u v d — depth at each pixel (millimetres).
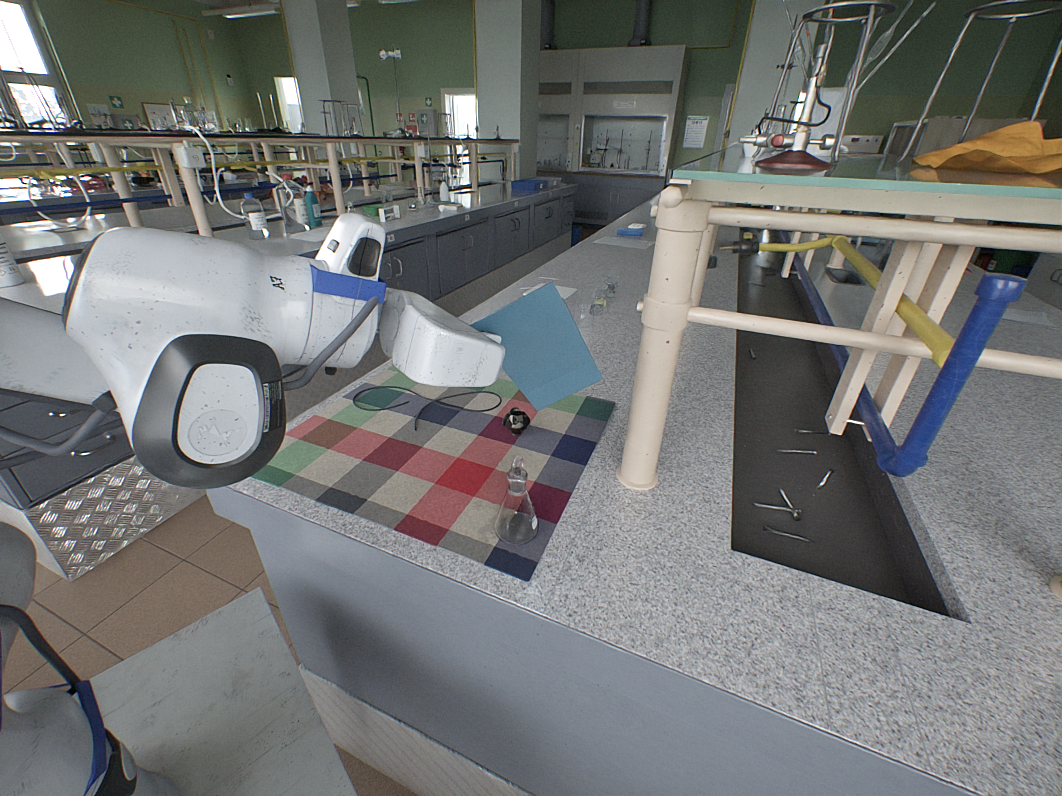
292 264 340
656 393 649
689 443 842
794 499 859
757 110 4643
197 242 302
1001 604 559
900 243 546
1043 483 765
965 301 1669
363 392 972
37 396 353
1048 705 459
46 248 2068
